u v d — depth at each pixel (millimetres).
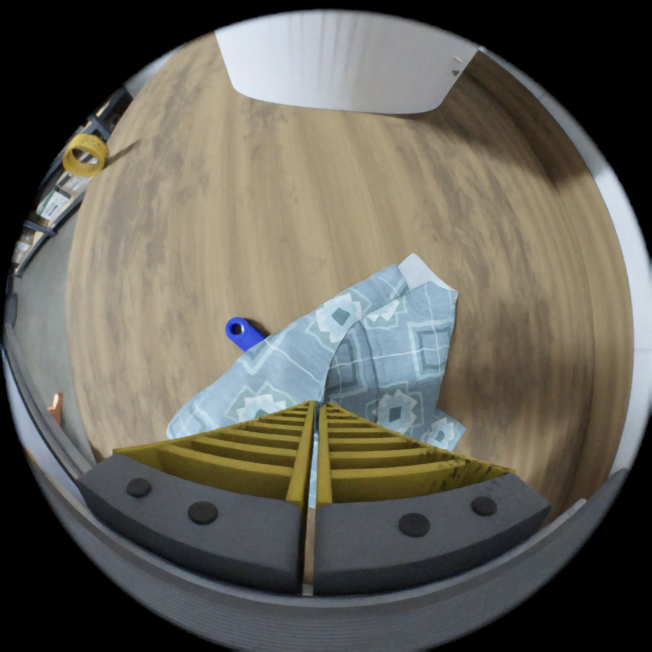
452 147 135
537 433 142
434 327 120
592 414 149
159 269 118
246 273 123
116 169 109
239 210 122
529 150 148
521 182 142
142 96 103
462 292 133
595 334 150
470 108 140
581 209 124
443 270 132
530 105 98
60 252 726
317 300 126
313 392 108
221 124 119
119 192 111
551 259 144
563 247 147
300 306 125
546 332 142
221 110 118
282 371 102
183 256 119
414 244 131
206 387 121
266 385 101
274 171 123
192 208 119
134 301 116
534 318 140
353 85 96
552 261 144
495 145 141
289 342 104
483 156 138
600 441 123
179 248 119
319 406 84
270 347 102
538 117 102
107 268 113
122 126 105
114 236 113
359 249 128
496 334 136
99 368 112
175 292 119
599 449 120
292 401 106
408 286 124
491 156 139
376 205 129
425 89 97
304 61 72
